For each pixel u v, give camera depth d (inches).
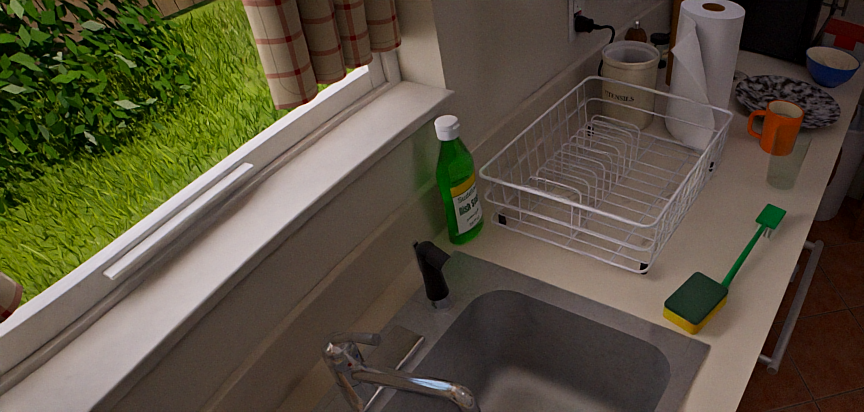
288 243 27.87
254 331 28.03
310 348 31.67
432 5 29.34
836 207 95.09
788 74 55.27
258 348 28.38
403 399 32.50
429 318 34.58
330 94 30.46
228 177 26.35
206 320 24.84
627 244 37.66
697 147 45.40
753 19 54.62
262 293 27.56
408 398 32.94
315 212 27.73
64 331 21.89
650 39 51.96
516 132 42.45
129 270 23.65
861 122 87.01
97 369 21.16
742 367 33.40
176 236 25.26
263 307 28.00
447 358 35.34
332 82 28.53
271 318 28.84
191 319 23.17
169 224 24.30
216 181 26.10
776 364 43.58
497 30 35.66
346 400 30.52
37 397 20.28
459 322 35.09
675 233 39.72
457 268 37.01
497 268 37.06
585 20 43.24
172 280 24.13
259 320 28.08
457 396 24.83
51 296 21.21
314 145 30.26
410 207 34.96
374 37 29.85
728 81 41.97
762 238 39.82
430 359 33.63
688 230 39.95
